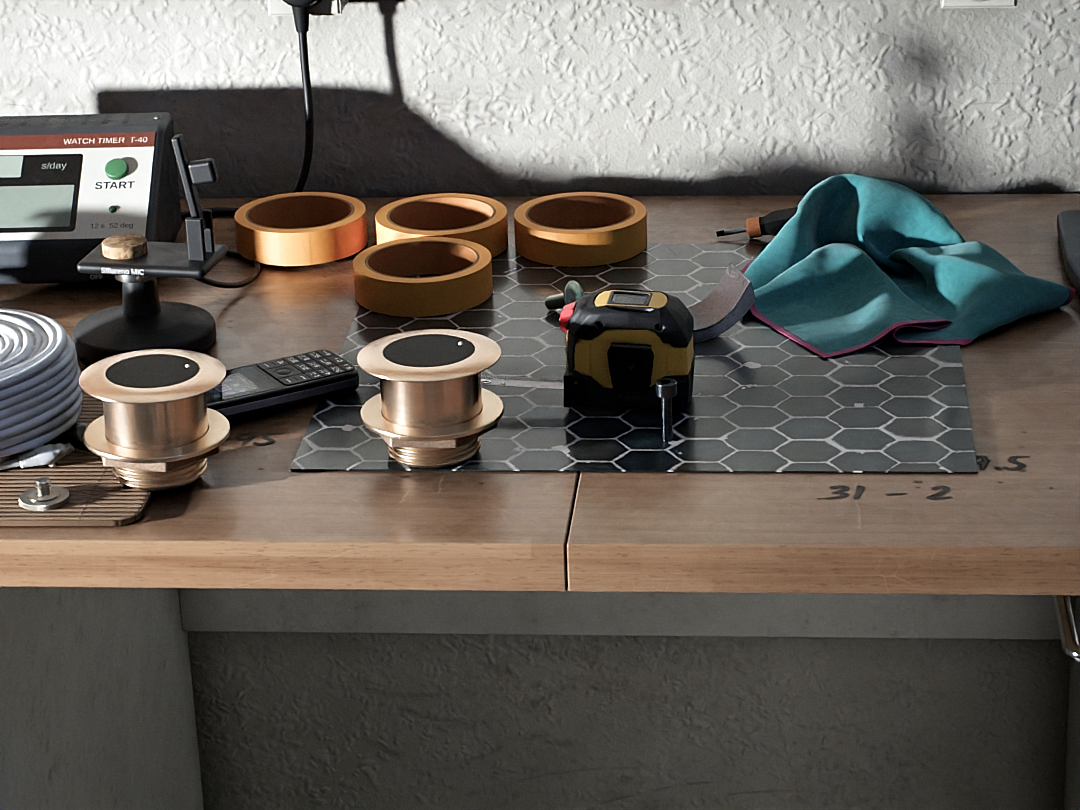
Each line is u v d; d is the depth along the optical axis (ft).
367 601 7.353
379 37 6.857
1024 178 6.850
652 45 6.803
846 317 6.032
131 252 5.931
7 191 6.435
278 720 7.639
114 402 5.212
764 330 5.991
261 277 6.442
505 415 5.591
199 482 5.341
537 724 7.571
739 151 6.888
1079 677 7.060
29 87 6.989
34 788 6.005
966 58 6.745
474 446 5.374
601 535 5.052
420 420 5.294
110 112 6.996
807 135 6.857
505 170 6.962
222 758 7.703
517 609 7.322
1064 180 6.842
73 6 6.897
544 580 5.055
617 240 6.418
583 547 5.022
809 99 6.821
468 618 7.345
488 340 5.395
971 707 7.432
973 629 7.225
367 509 5.196
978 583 4.980
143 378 5.233
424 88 6.898
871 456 5.334
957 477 5.239
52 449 5.383
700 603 7.267
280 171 7.017
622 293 5.582
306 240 6.456
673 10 6.764
